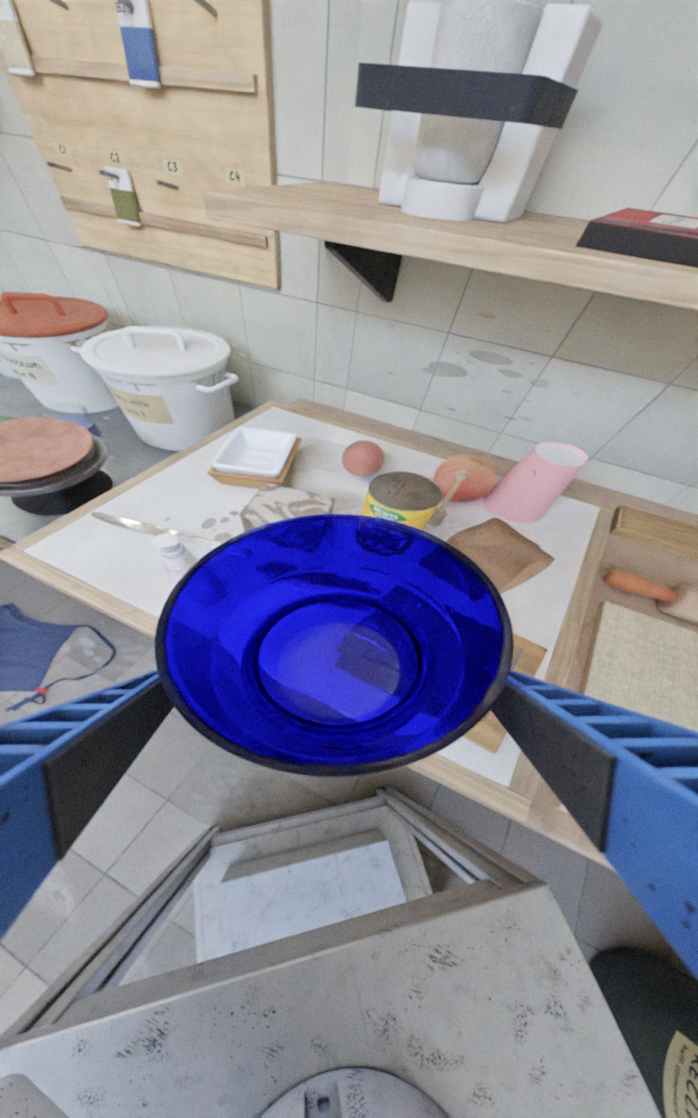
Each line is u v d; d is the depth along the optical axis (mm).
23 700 1067
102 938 422
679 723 358
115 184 541
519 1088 277
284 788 980
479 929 331
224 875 719
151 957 773
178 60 408
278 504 420
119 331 630
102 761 65
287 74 389
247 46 377
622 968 762
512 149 298
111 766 68
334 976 307
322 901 676
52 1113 171
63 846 56
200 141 460
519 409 581
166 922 807
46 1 414
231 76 395
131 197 545
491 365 544
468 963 317
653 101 311
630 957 788
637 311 425
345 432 606
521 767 306
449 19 246
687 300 268
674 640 417
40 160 580
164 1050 278
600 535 491
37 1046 275
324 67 374
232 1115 262
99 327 669
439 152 297
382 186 351
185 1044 280
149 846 887
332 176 443
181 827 914
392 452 578
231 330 693
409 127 312
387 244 318
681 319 415
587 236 283
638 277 269
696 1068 559
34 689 1092
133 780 969
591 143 343
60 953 768
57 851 55
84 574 397
